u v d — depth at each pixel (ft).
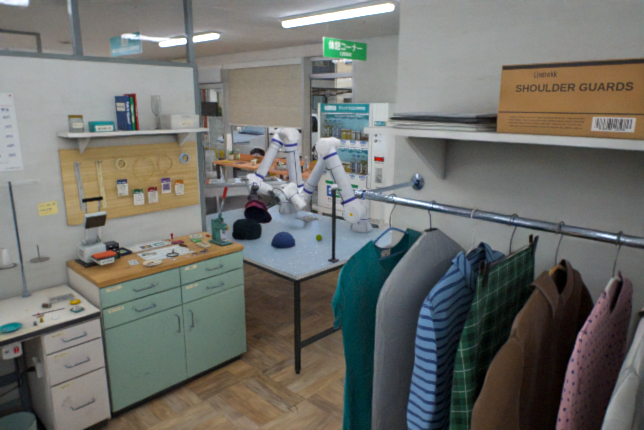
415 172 5.668
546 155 4.593
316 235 12.562
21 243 8.831
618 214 4.245
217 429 8.834
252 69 24.056
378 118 15.842
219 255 10.108
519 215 4.874
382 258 4.675
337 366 10.962
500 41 4.721
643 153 4.039
